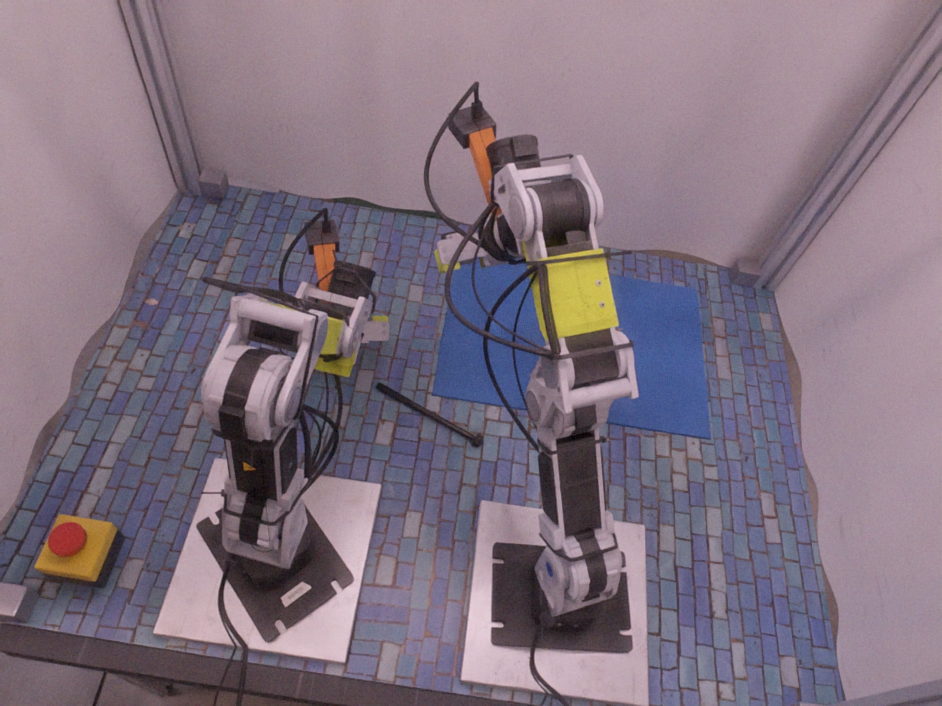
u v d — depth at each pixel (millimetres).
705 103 999
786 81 961
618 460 1011
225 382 587
